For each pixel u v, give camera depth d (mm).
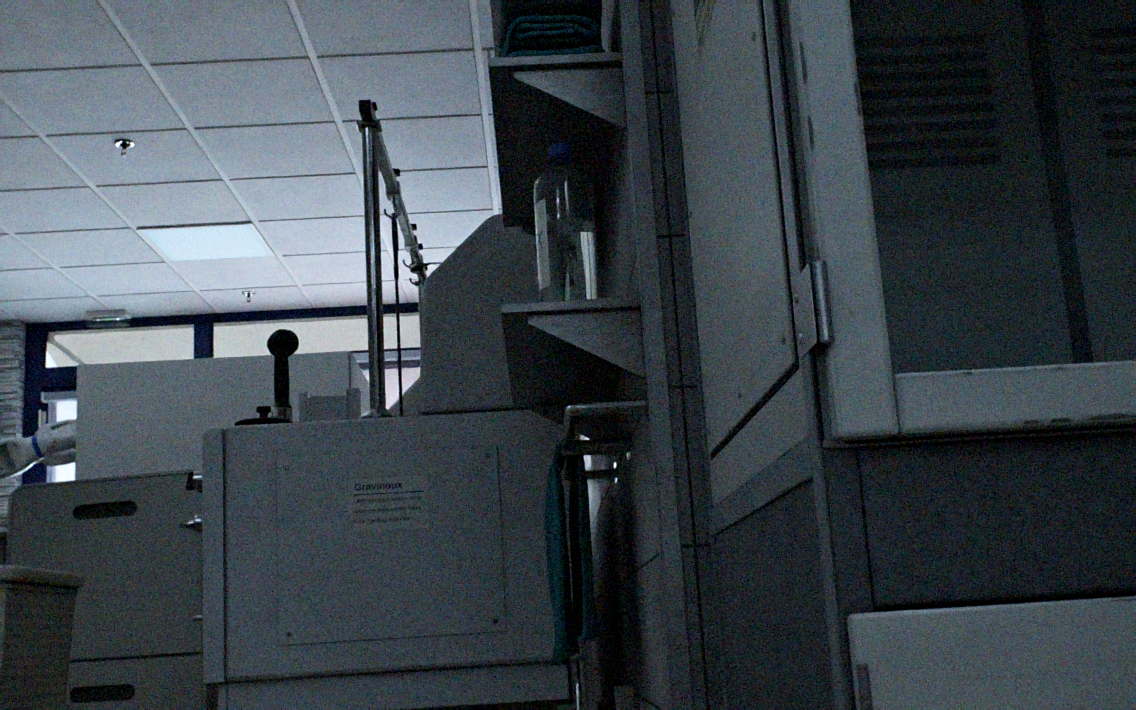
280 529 2413
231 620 2380
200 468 4079
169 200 6046
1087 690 893
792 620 1096
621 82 1774
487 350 2502
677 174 1682
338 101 5068
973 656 896
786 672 1137
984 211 1647
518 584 2405
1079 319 1617
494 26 2397
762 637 1251
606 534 2861
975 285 1626
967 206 1648
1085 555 931
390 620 2383
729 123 1254
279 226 6513
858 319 939
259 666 2364
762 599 1239
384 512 2424
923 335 1611
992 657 896
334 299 7939
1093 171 1662
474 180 6033
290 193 6053
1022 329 1616
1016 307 1622
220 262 7048
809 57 981
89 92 4851
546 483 2446
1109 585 927
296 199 6139
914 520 933
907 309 1618
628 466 2080
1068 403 929
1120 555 931
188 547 3017
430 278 2530
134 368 4137
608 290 2332
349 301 8006
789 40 1010
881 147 1658
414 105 5151
